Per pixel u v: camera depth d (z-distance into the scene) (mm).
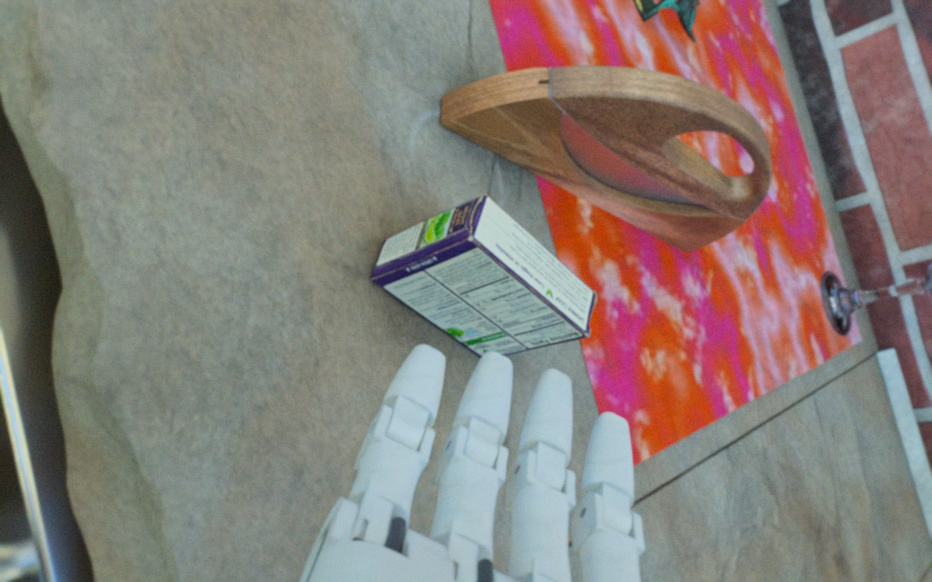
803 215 798
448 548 154
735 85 749
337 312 356
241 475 305
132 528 293
